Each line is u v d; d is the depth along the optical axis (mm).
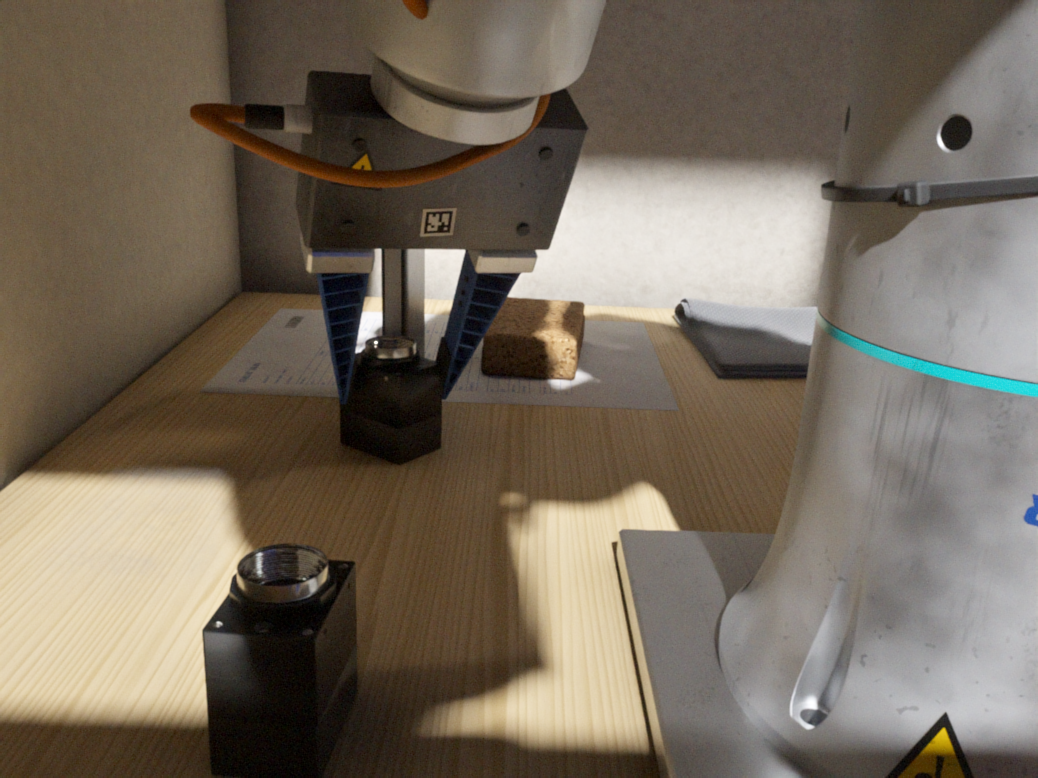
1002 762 262
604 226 867
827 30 814
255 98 838
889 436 268
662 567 398
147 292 665
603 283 883
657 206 861
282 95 836
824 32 815
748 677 315
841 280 282
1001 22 229
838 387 285
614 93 832
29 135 503
